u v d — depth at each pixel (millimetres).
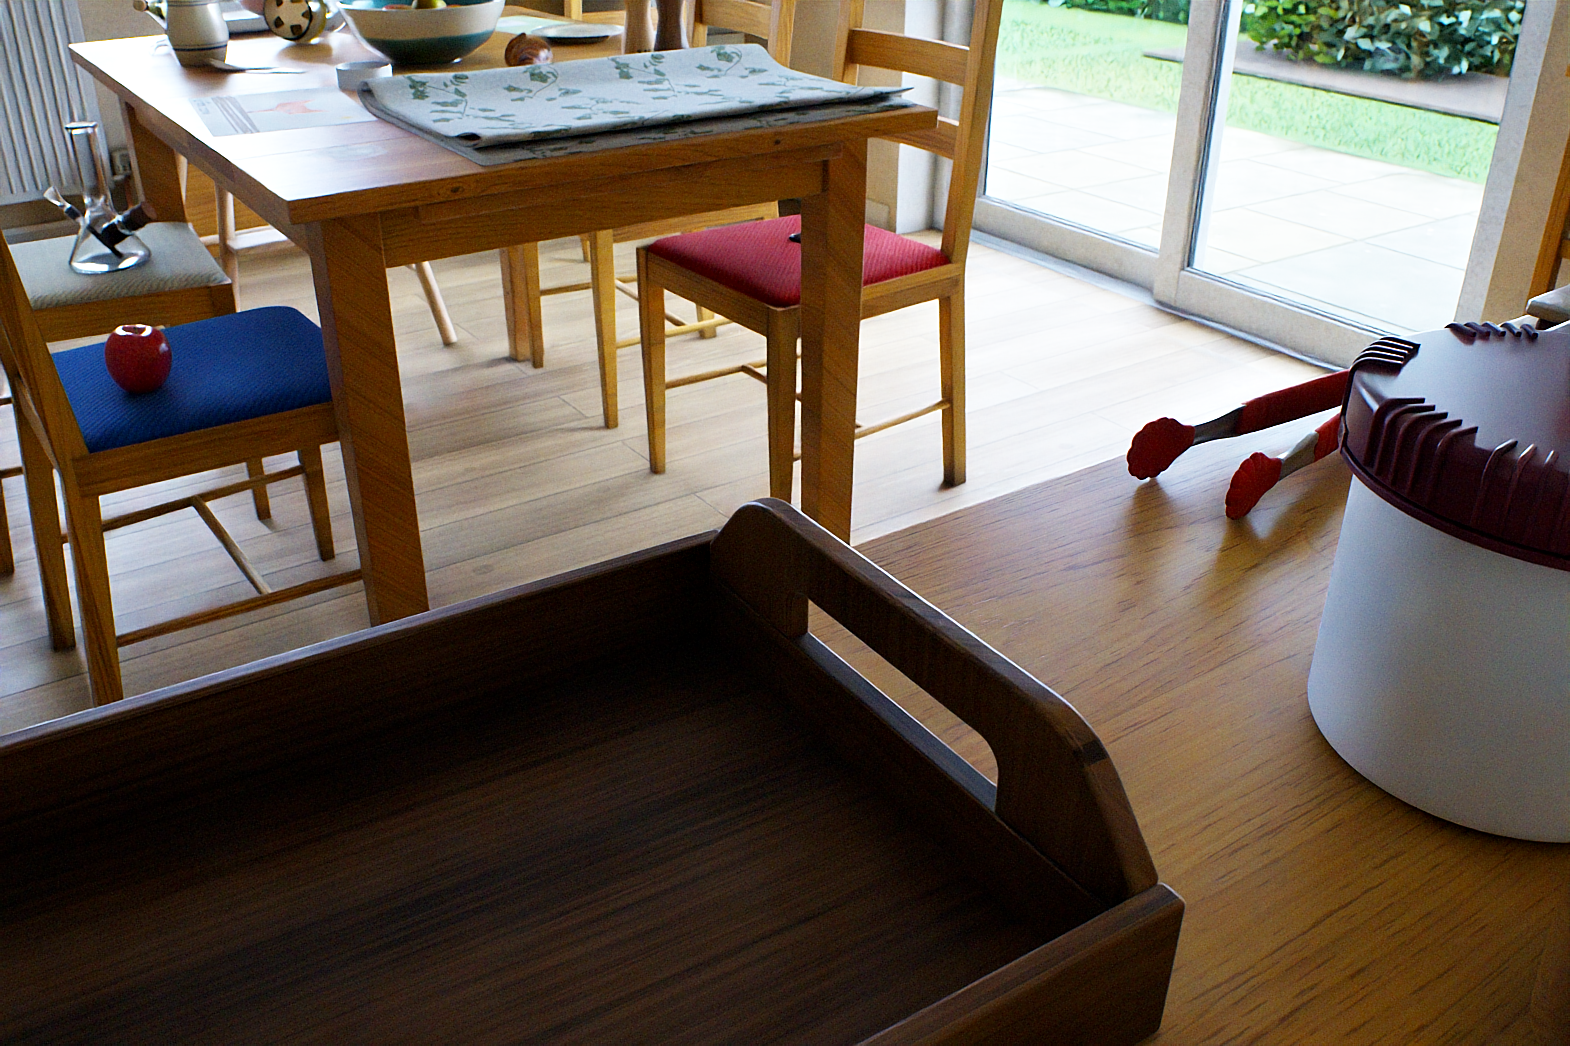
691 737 428
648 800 400
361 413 1635
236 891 364
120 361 1655
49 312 2058
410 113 1732
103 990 332
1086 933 302
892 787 398
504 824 390
